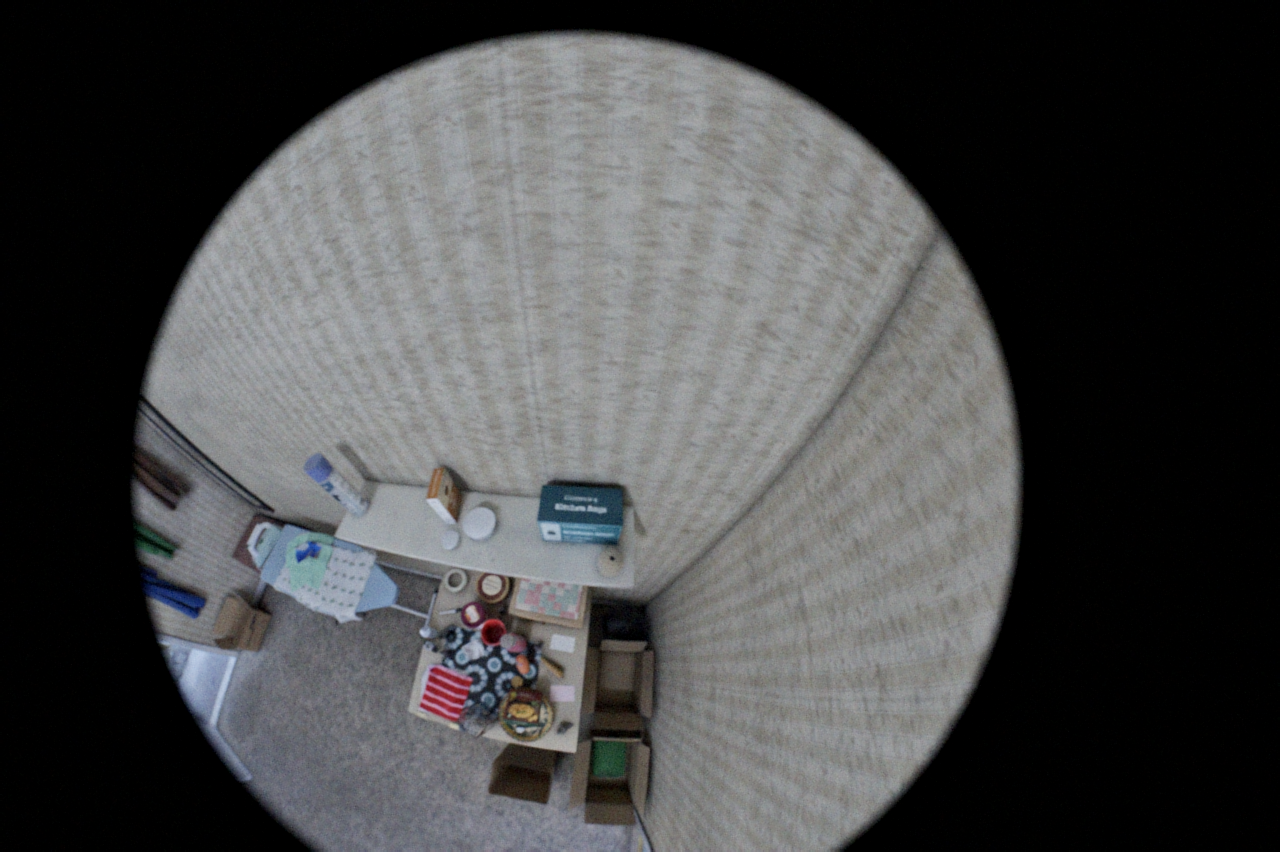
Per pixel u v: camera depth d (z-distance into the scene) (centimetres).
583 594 102.5
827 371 31.9
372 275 27.2
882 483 26.0
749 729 43.8
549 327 34.8
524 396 45.5
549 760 103.3
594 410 46.7
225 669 108.0
